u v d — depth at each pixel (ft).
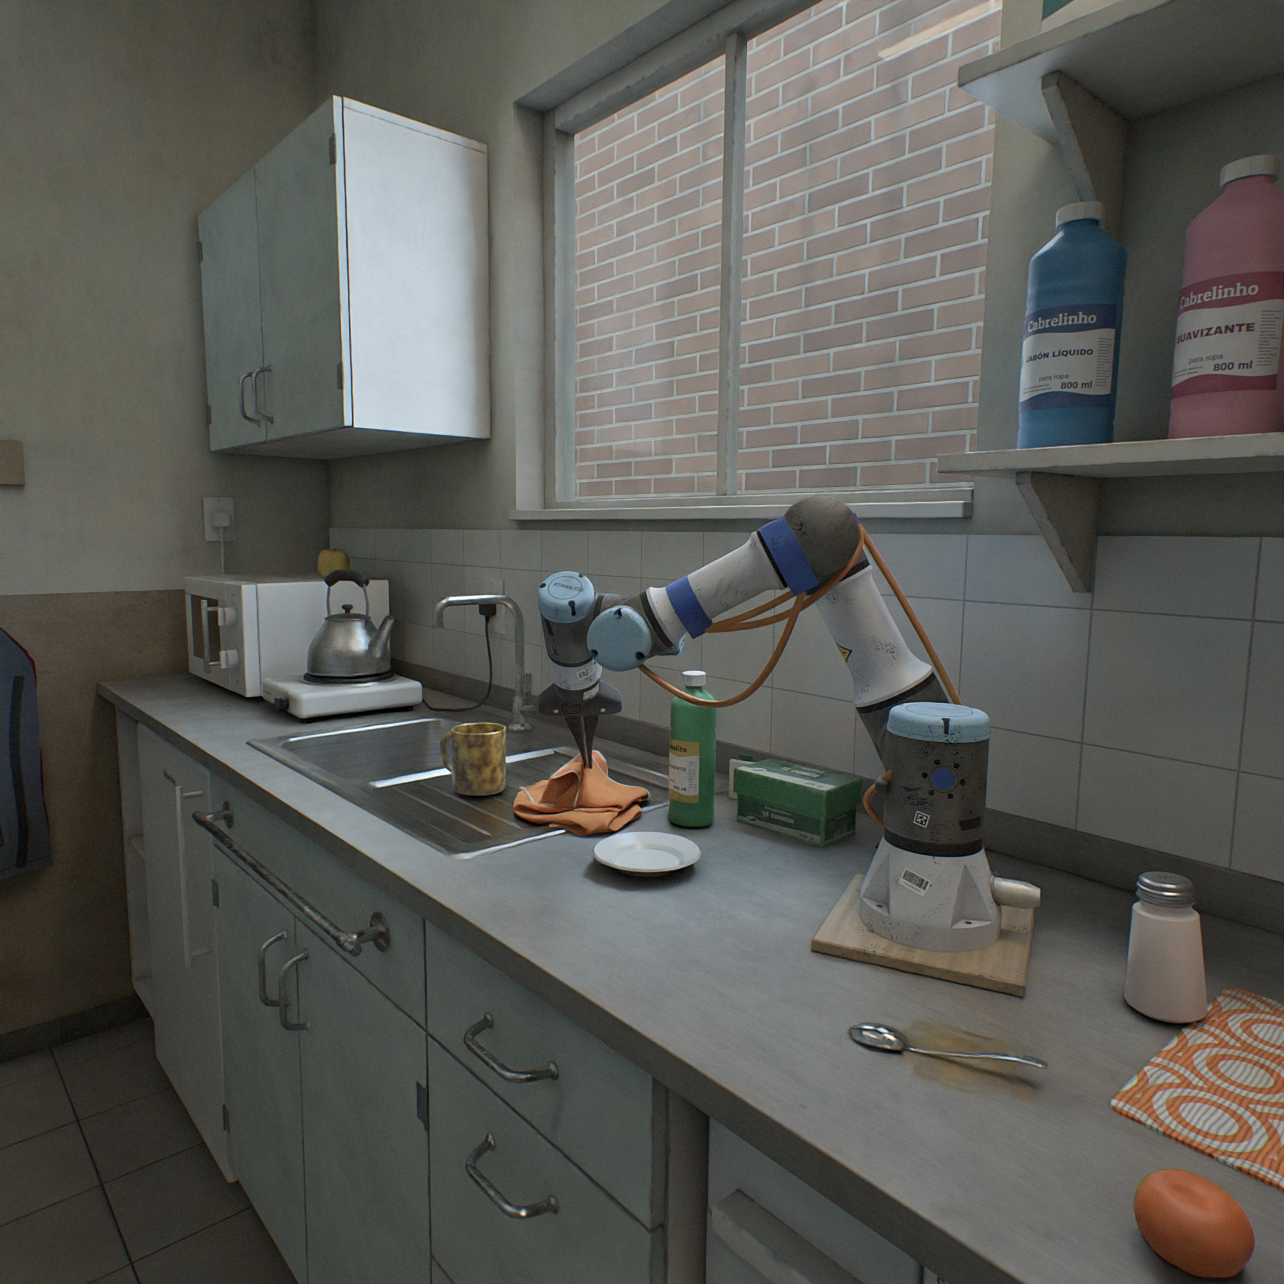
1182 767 3.051
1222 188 2.573
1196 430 2.554
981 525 3.554
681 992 2.457
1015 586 3.441
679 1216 2.441
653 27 4.855
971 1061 2.152
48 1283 5.060
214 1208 5.608
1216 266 2.491
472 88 6.051
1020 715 3.464
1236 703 2.917
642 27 4.856
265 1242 5.346
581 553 5.485
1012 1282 1.539
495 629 6.254
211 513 7.670
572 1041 2.593
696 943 2.748
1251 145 2.802
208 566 7.727
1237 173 2.496
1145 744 3.134
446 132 5.760
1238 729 2.919
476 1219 3.120
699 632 2.907
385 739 5.717
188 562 7.621
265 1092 4.849
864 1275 2.054
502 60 5.767
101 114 6.915
